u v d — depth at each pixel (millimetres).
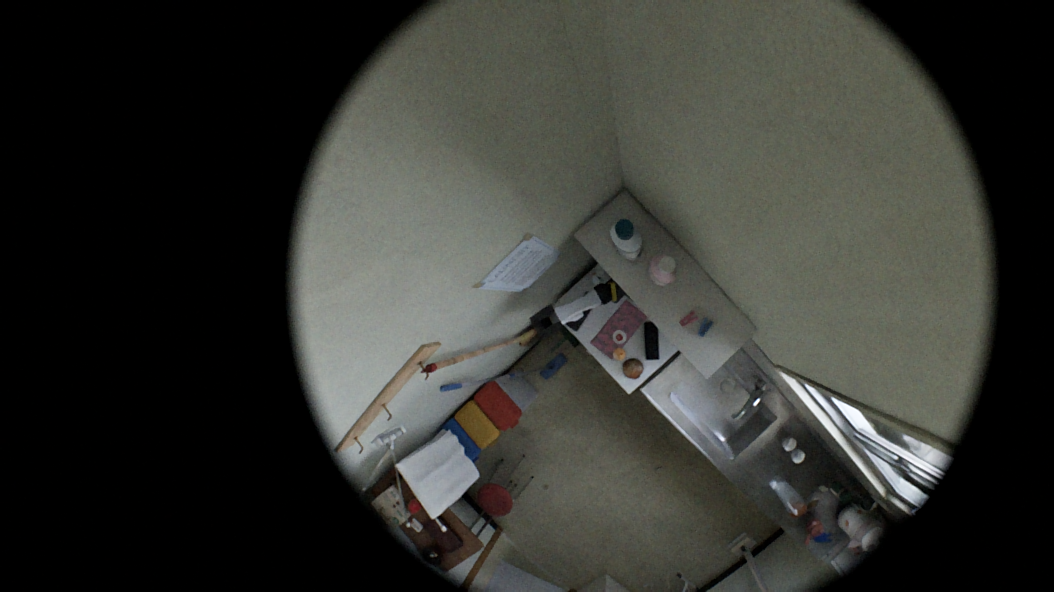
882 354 338
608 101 443
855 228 240
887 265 233
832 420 899
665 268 598
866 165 184
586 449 2076
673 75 285
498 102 291
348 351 393
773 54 176
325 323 307
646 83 337
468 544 1339
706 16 190
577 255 1072
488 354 1228
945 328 210
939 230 162
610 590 1820
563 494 2042
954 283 175
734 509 2050
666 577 1988
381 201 265
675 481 2066
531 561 1977
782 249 384
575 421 2092
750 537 2017
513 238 591
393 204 283
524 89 303
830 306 379
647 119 413
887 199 188
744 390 1492
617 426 2094
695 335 807
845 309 350
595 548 2005
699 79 260
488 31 210
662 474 2069
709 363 801
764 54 182
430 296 500
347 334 364
